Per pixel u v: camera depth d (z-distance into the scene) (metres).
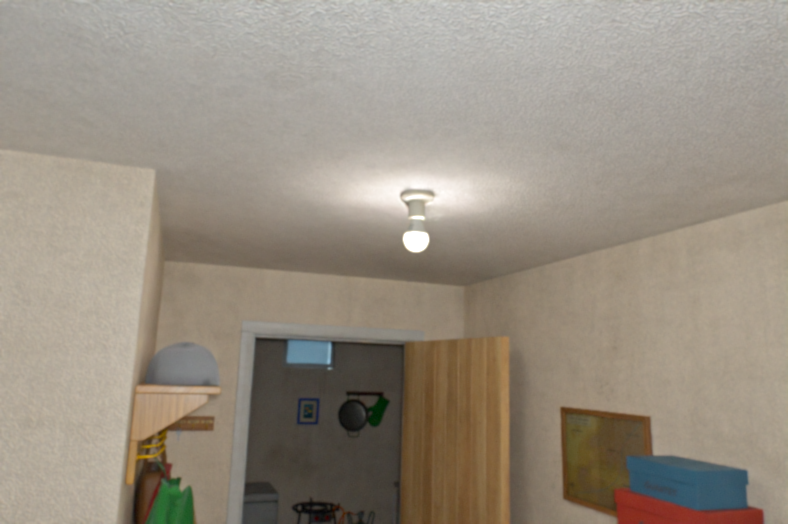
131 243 1.350
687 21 0.750
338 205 1.649
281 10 0.754
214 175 1.422
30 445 1.221
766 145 1.135
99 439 1.266
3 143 1.255
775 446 1.444
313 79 0.932
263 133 1.155
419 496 2.669
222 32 0.809
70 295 1.291
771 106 0.974
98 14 0.776
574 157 1.229
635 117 1.031
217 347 2.652
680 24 0.757
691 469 1.430
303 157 1.280
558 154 1.215
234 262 2.619
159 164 1.356
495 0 0.720
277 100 1.010
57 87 0.988
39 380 1.245
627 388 1.932
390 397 5.864
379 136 1.152
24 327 1.251
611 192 1.454
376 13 0.754
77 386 1.267
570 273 2.273
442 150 1.214
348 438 5.656
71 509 1.228
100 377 1.285
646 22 0.755
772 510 1.436
